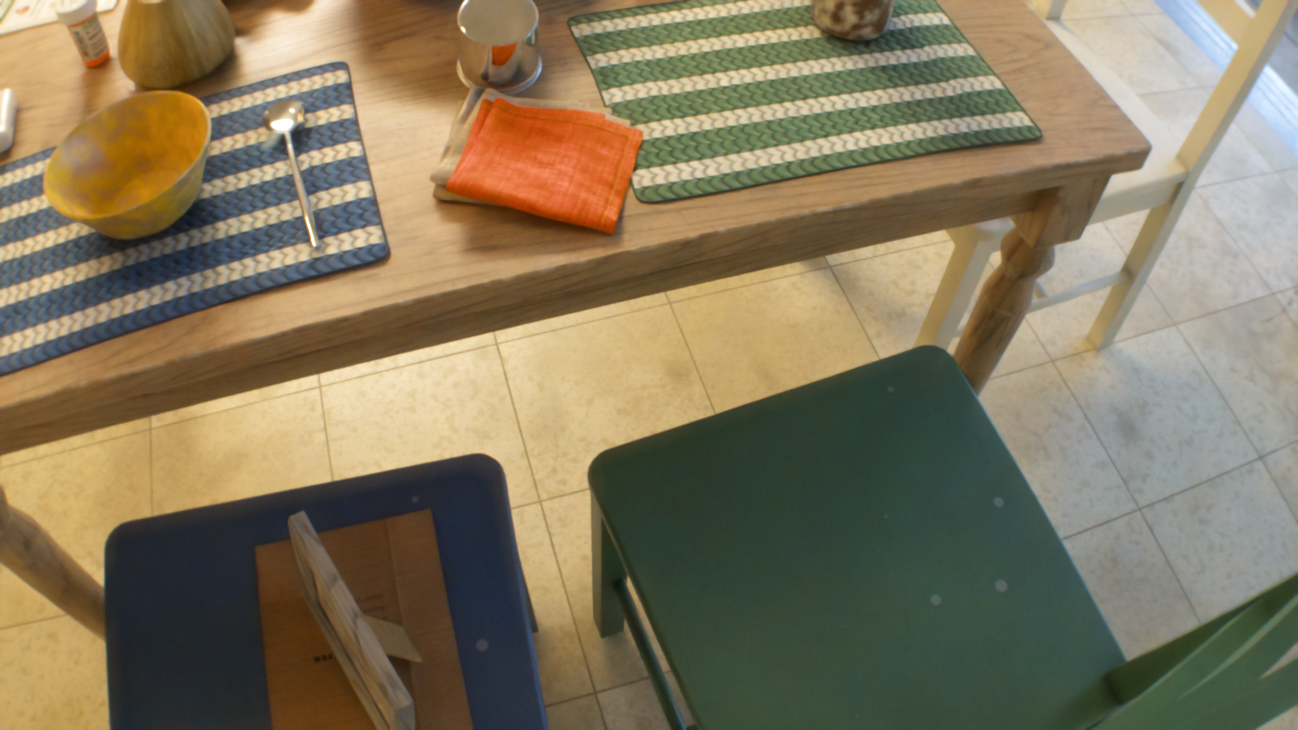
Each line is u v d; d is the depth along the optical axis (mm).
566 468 1452
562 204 710
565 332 1599
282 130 774
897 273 1681
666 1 892
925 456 944
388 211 727
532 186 720
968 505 912
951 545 887
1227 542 1370
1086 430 1493
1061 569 871
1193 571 1343
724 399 1525
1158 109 1992
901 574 871
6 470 1430
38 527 847
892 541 891
